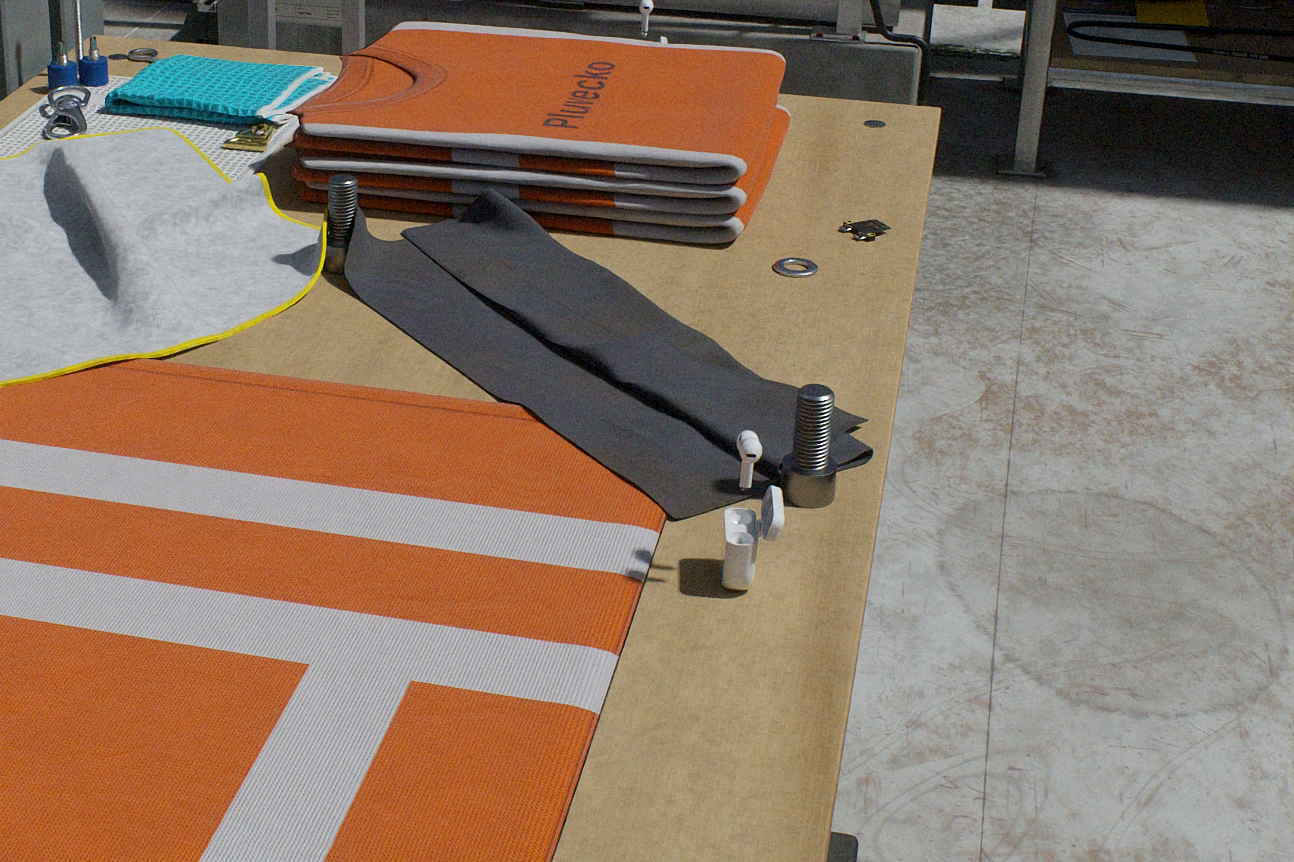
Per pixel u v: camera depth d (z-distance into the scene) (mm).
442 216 1582
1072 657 2487
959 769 2292
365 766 966
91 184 1527
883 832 2196
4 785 953
